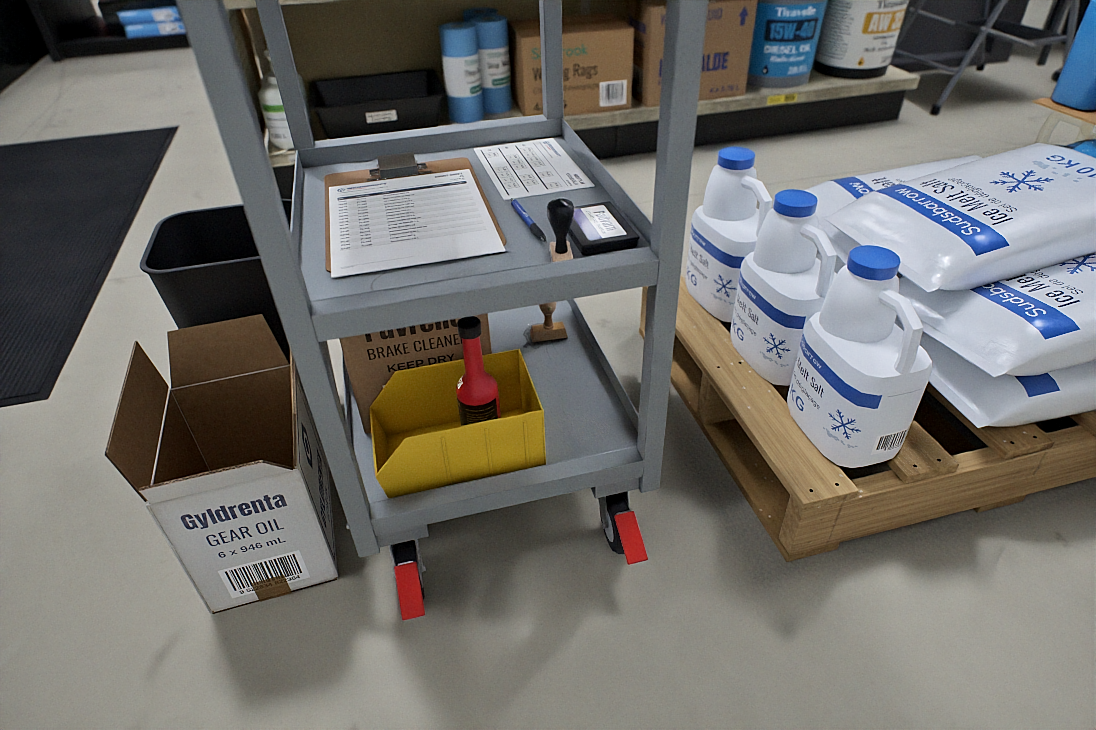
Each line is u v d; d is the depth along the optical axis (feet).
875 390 3.120
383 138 3.718
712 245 4.299
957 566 3.520
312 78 7.768
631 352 5.025
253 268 3.498
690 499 3.920
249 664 3.216
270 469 2.908
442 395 3.519
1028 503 3.825
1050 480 3.773
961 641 3.201
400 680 3.134
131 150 8.551
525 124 3.853
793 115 8.245
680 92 2.229
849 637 3.233
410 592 3.164
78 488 4.127
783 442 3.612
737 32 7.391
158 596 3.520
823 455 3.530
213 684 3.145
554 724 2.960
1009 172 3.983
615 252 2.653
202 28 1.790
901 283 3.953
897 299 3.037
